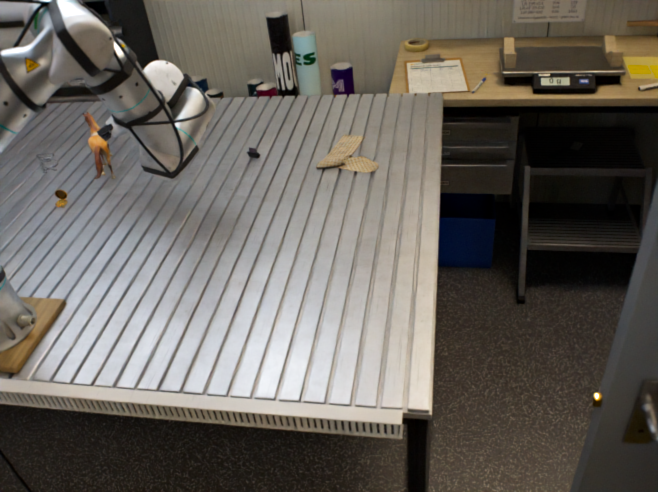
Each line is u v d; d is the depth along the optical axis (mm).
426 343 1168
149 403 1122
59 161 1923
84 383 1172
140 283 1397
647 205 2365
